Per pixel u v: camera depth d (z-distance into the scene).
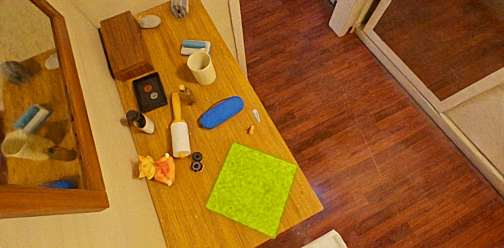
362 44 1.852
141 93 0.770
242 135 0.694
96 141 0.519
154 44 0.850
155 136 0.713
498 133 1.246
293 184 0.630
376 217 1.383
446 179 1.433
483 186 1.404
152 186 0.656
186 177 0.659
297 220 0.596
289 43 1.907
